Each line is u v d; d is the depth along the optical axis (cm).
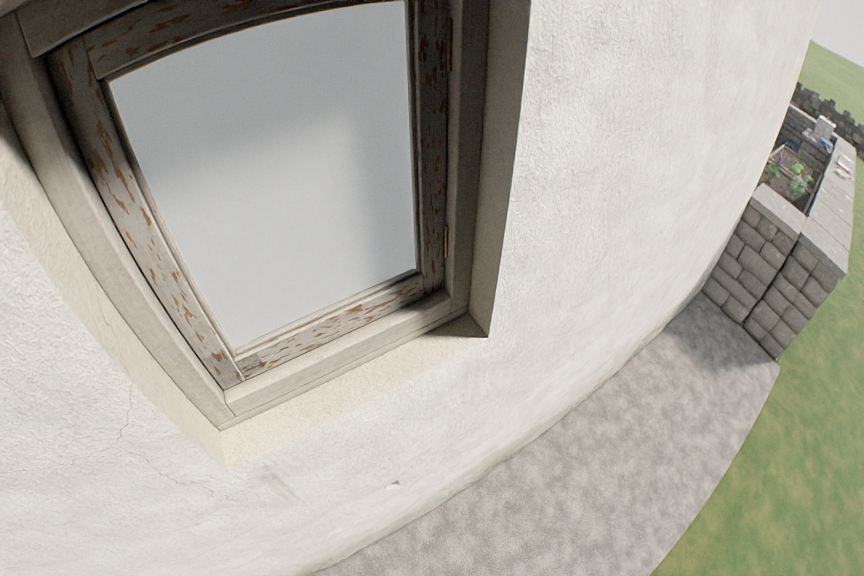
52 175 24.6
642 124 61.3
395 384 70.3
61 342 27.1
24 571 37.8
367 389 69.5
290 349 63.2
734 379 188.7
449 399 84.7
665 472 156.6
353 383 70.4
